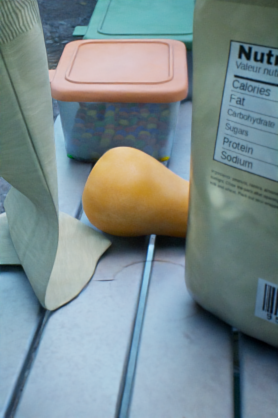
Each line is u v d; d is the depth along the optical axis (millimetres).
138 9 819
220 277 415
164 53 663
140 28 754
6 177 452
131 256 510
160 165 511
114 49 683
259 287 395
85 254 505
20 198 502
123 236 534
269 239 380
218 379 399
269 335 404
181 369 408
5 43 413
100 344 431
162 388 396
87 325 448
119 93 592
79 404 390
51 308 459
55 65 2983
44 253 453
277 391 388
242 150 380
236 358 912
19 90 415
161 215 497
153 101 589
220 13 378
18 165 433
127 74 621
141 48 680
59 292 475
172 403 386
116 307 461
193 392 392
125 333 438
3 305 471
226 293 415
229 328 436
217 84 388
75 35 753
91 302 468
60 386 403
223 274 412
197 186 410
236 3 370
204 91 395
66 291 475
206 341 427
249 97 374
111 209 496
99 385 402
